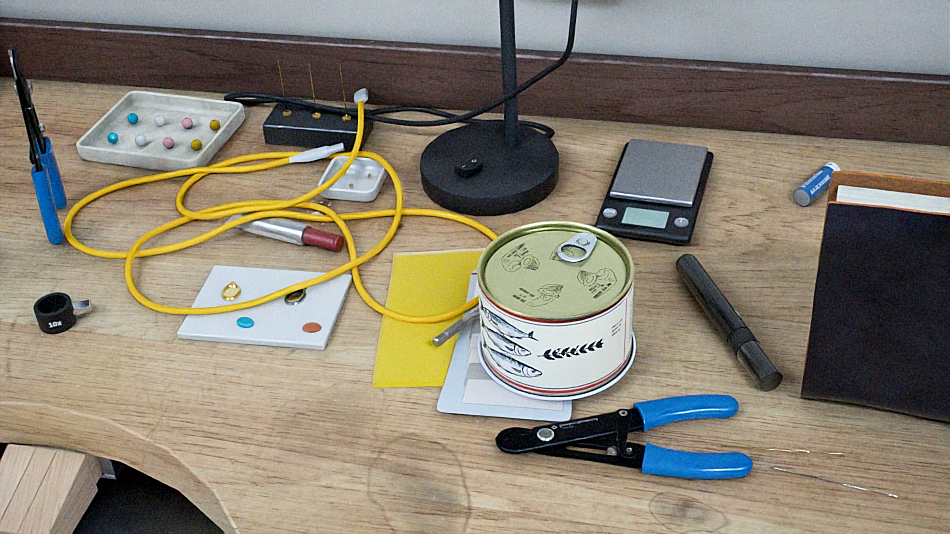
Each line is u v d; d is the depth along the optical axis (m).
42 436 0.843
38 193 0.937
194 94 1.154
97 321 0.891
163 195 1.019
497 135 1.031
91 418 0.813
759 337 0.838
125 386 0.834
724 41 1.018
